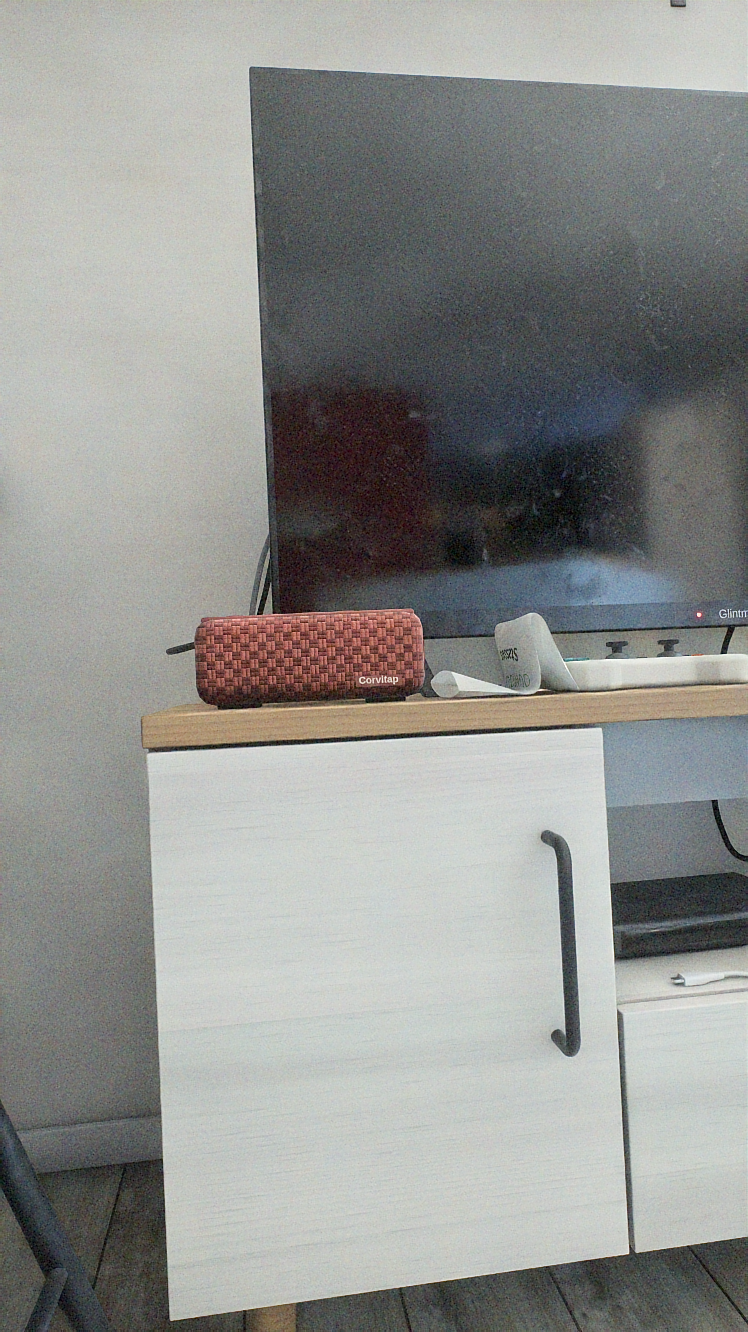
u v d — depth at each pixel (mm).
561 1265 768
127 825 985
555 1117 620
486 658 1049
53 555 983
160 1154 971
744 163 874
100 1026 975
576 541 838
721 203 869
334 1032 600
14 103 991
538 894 623
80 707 982
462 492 824
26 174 990
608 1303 720
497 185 837
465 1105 611
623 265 853
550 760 627
